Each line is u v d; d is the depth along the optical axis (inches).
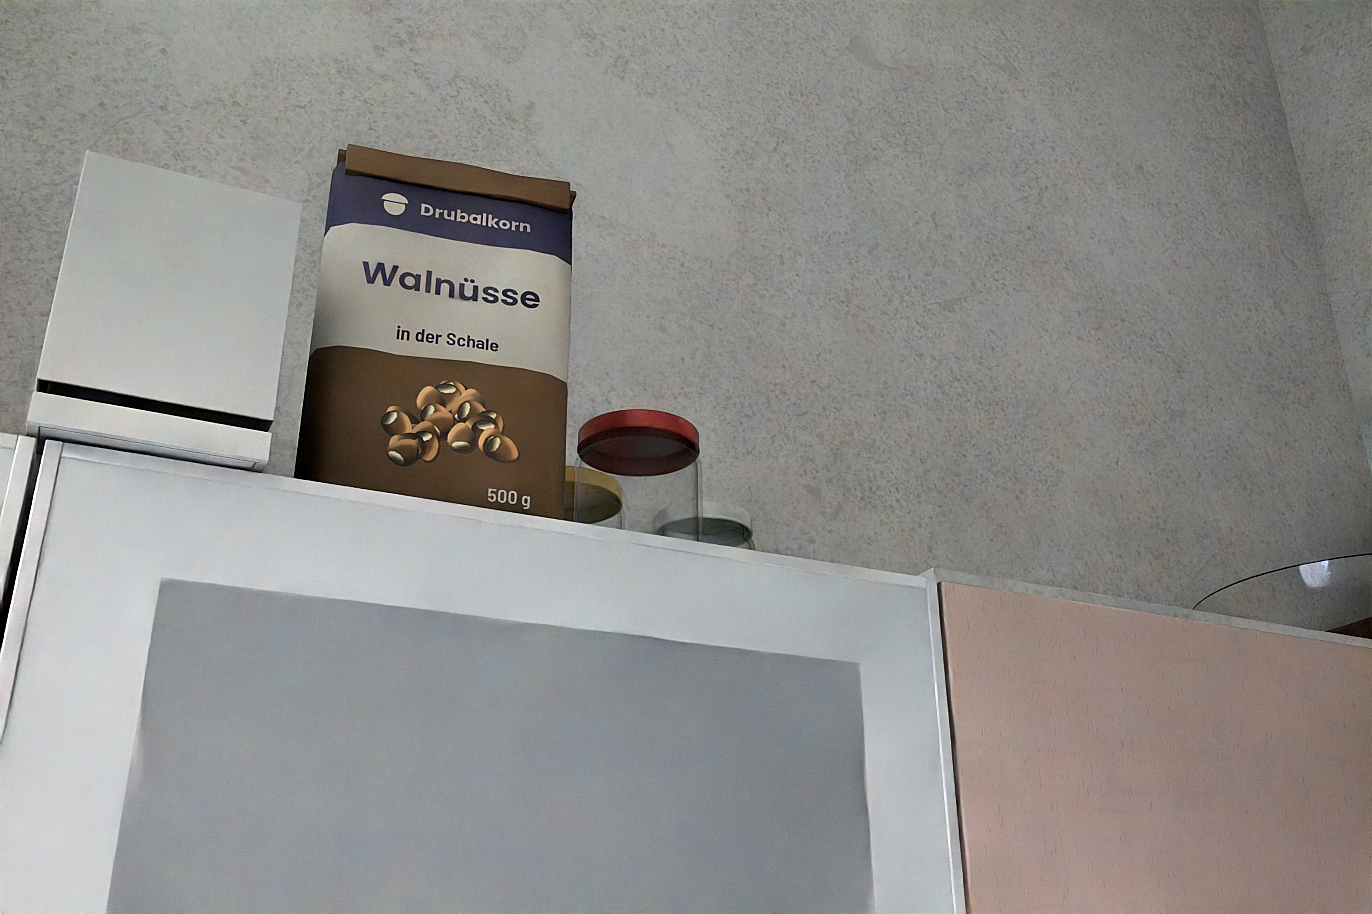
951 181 51.33
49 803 17.22
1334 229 59.85
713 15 49.05
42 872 16.89
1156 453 50.54
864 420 44.78
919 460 45.17
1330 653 29.06
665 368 41.98
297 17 40.94
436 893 18.91
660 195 44.62
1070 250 52.88
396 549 20.61
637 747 21.11
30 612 17.99
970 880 22.85
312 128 39.66
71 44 37.26
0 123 35.47
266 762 18.58
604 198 43.51
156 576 18.88
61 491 18.76
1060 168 54.59
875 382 45.65
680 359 42.37
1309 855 26.51
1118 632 26.54
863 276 47.32
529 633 21.04
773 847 21.48
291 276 21.16
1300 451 54.42
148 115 37.46
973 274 49.87
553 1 45.83
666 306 42.94
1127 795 25.06
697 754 21.52
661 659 21.89
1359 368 57.36
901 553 43.30
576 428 39.70
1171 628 27.23
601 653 21.46
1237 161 60.44
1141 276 54.22
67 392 19.04
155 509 19.23
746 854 21.23
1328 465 54.88
